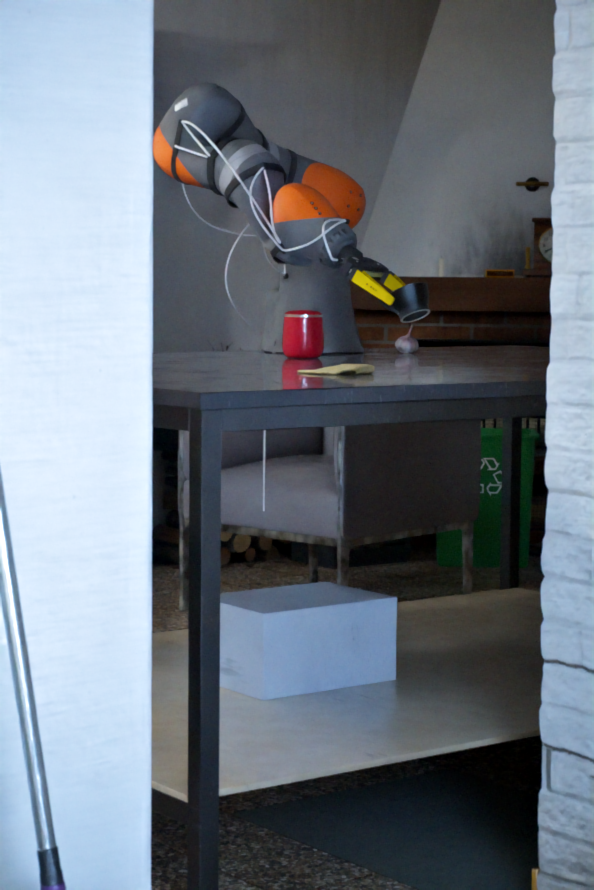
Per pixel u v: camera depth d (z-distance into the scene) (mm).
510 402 3365
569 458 3080
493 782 4017
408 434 5748
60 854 2508
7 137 2379
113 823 2556
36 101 2399
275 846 3551
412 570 6895
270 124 7395
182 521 5991
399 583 6599
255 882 3339
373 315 7631
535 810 3809
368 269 3905
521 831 3663
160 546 7037
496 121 7748
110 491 2510
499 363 4039
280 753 3329
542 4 7820
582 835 3103
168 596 6290
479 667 4079
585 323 3045
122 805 2562
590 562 3055
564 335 3088
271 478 5777
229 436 6001
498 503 6945
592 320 3034
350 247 3926
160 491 7210
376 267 3922
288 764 3255
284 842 3576
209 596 3004
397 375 3512
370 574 6793
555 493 3123
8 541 2217
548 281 7395
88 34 2437
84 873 2533
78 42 2430
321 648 3818
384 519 5688
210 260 7269
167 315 7167
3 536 2214
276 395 3041
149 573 2560
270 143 4318
